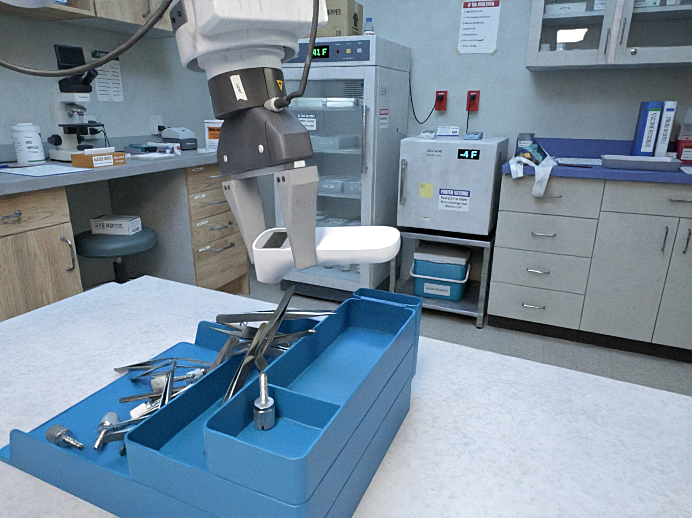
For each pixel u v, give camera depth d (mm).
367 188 2576
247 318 469
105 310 749
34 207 1722
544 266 2373
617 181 2141
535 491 405
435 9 2790
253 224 457
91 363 597
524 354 2351
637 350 2379
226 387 455
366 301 500
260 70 376
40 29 2220
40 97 2260
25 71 305
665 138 2257
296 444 338
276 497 292
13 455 420
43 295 1797
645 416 505
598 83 2560
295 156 364
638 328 2274
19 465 421
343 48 2420
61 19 2212
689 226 2077
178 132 2725
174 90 3009
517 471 427
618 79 2519
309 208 383
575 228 2266
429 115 2861
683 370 2226
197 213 2507
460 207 2486
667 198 2082
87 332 677
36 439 396
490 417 500
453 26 2775
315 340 445
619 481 417
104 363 597
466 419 496
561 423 492
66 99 2089
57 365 592
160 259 2650
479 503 392
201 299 794
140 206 2600
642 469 431
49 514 378
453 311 2647
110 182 2644
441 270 2718
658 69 2439
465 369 591
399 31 2907
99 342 649
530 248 2377
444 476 420
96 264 2660
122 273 2307
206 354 610
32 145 2019
